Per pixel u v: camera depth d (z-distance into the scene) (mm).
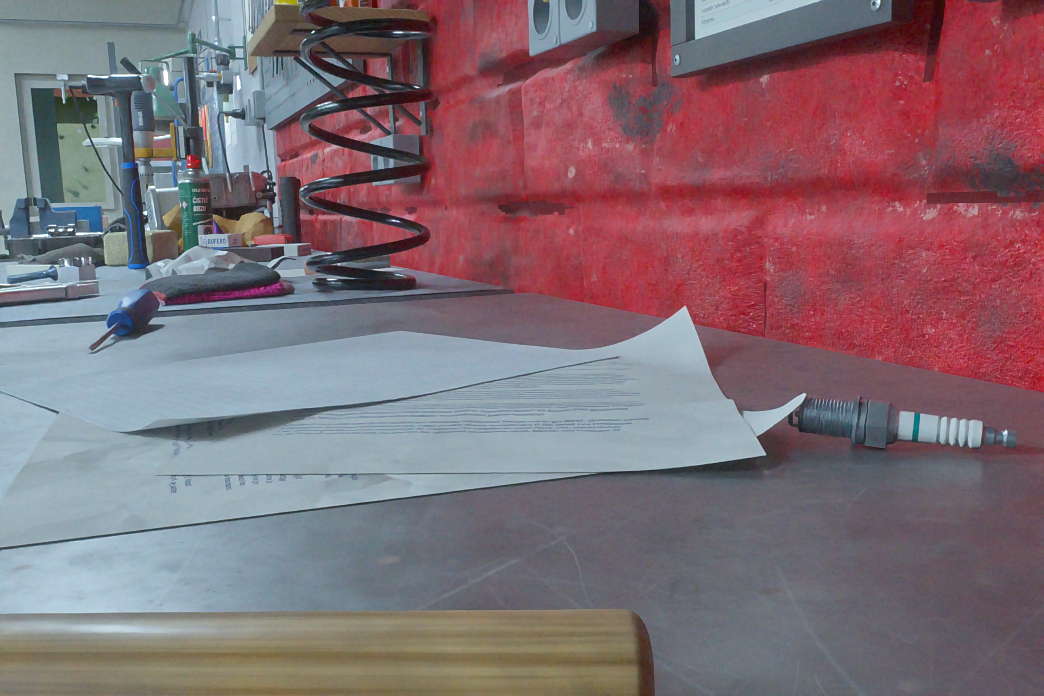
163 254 1858
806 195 638
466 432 395
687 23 702
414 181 1436
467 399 461
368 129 1801
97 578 252
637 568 247
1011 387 456
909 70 547
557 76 973
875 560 247
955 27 505
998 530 266
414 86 1134
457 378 514
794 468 333
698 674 191
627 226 862
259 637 159
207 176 2237
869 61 565
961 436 340
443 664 153
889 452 349
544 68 1028
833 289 611
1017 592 225
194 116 2914
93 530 289
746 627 211
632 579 240
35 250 2113
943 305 527
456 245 1323
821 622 213
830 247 609
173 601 235
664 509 293
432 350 622
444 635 158
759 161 670
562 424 402
